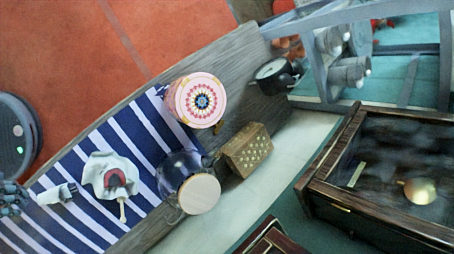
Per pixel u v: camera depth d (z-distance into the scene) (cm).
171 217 46.6
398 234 16.8
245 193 49.3
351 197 23.0
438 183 22.3
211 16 124.0
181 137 45.1
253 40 52.4
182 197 33.6
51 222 29.9
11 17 58.5
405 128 30.0
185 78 34.2
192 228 46.9
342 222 26.3
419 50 56.4
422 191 22.1
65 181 31.6
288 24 49.0
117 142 37.1
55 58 77.8
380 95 52.2
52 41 75.1
